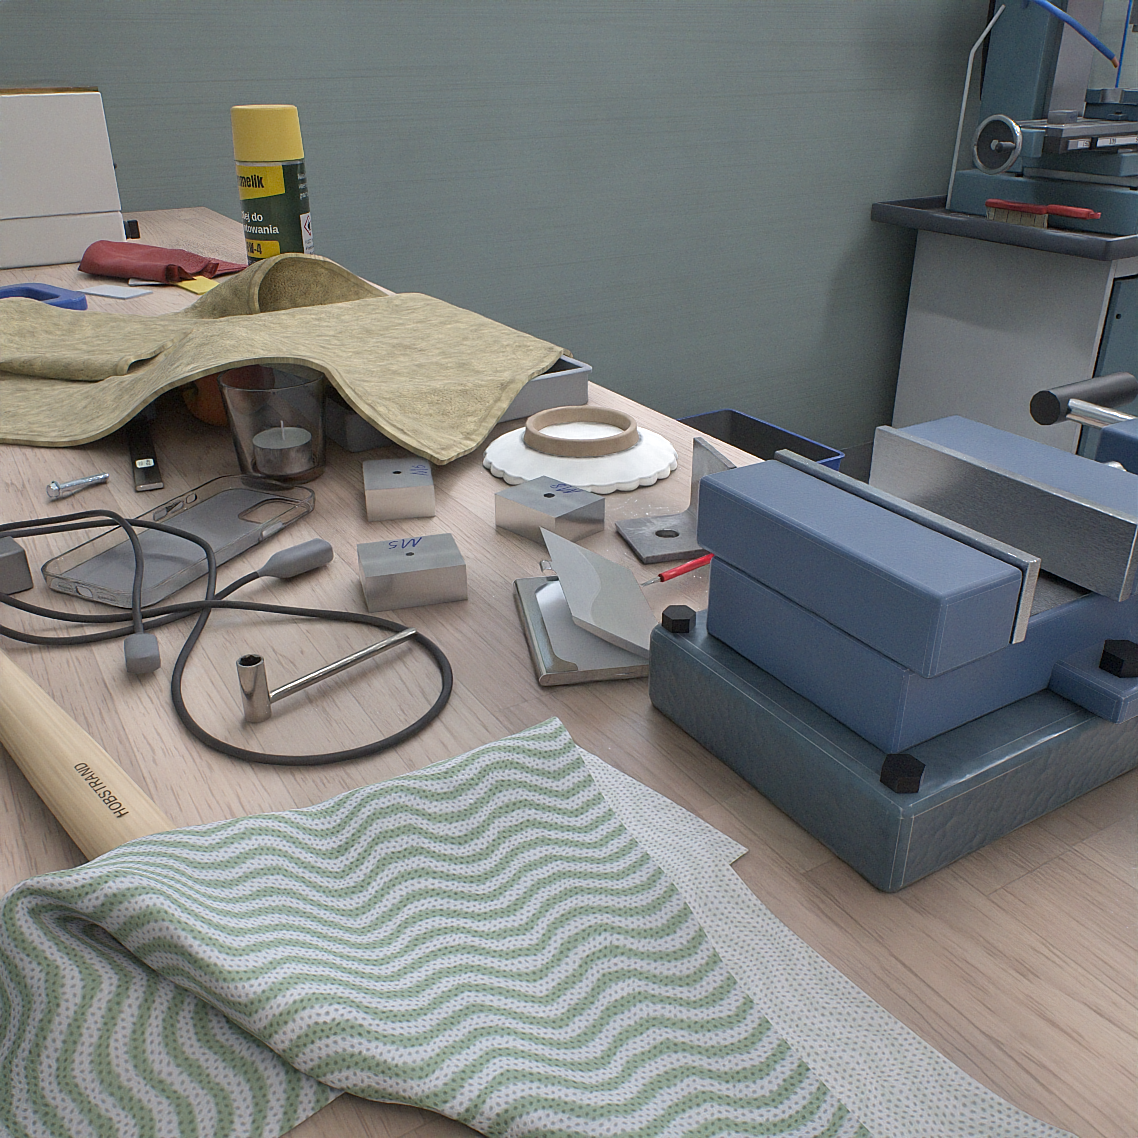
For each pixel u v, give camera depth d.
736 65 2.362
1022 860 0.370
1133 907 0.350
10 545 0.553
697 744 0.433
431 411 0.736
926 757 0.357
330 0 1.886
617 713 0.453
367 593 0.529
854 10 2.469
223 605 0.524
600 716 0.451
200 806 0.400
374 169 2.037
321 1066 0.279
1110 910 0.349
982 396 2.674
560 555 0.518
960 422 0.466
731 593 0.411
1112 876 0.363
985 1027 0.308
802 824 0.382
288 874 0.345
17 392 0.857
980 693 0.369
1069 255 2.388
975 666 0.361
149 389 0.749
